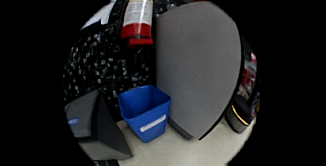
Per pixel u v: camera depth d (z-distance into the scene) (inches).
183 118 15.05
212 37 5.19
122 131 17.39
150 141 15.75
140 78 17.19
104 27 5.56
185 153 11.49
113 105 14.55
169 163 9.13
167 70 15.03
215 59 6.34
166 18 9.10
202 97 9.81
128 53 12.59
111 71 11.69
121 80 14.12
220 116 7.35
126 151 8.63
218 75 6.70
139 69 16.02
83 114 3.30
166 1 7.79
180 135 17.45
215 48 5.66
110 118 11.43
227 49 4.22
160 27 11.65
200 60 8.32
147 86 17.91
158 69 17.73
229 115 16.84
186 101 13.04
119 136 11.23
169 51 12.64
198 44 7.47
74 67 3.92
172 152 12.38
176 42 10.44
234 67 4.26
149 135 13.39
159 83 19.32
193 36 7.43
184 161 9.09
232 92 5.25
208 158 7.31
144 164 8.50
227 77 5.58
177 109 16.06
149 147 13.86
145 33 7.44
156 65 17.92
